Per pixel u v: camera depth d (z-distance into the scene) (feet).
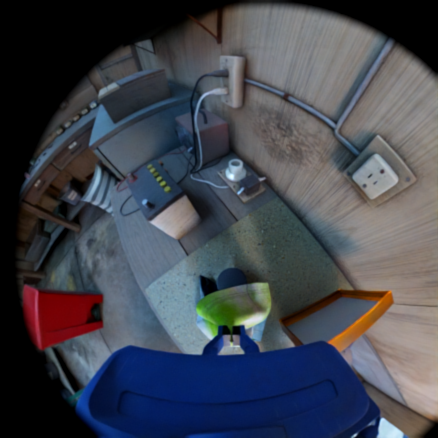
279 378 0.218
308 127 0.583
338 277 1.130
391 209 0.512
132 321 2.437
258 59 0.378
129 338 2.275
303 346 0.319
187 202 0.750
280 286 1.018
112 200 0.936
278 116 0.656
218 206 1.123
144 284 0.835
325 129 0.523
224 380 0.201
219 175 1.181
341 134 0.482
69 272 2.105
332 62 0.229
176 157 1.204
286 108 0.575
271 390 0.188
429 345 0.517
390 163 0.370
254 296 0.828
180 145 1.369
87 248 2.529
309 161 0.751
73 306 1.340
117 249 2.818
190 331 0.809
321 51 0.206
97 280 2.421
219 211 1.111
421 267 0.482
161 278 0.869
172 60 0.632
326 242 1.134
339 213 0.830
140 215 0.966
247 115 0.817
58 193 1.591
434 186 0.273
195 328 0.823
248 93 0.639
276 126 0.729
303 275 1.076
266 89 0.525
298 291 1.031
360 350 1.863
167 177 0.658
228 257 1.008
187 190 1.114
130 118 0.667
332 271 1.135
